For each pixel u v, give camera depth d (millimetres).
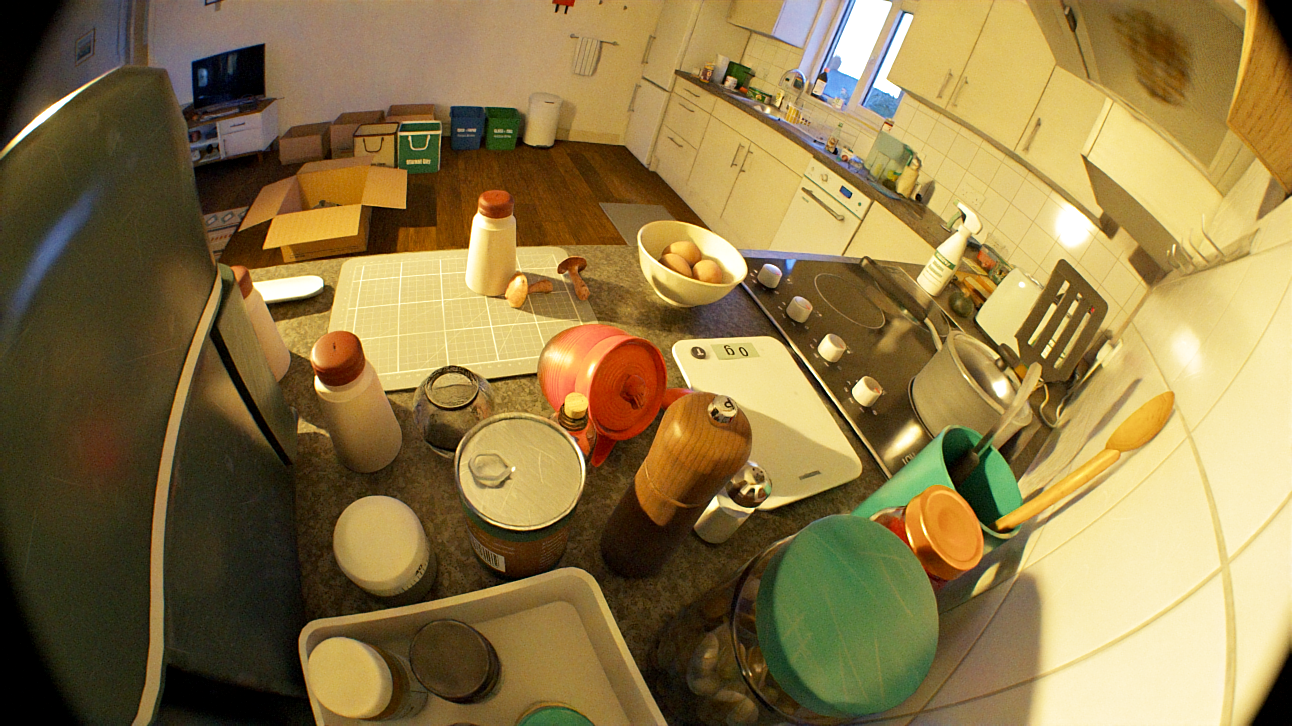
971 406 454
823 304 670
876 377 566
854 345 609
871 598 144
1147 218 433
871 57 2082
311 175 1685
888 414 514
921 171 1941
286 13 1571
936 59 1435
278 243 1272
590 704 213
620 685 208
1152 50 172
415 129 2398
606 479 347
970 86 1334
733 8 2553
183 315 106
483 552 232
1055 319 256
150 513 62
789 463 392
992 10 1090
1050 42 414
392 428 286
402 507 220
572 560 288
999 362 472
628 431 339
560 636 242
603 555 298
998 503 289
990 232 1657
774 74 2749
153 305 81
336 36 1950
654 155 3366
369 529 199
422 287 436
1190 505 65
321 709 117
